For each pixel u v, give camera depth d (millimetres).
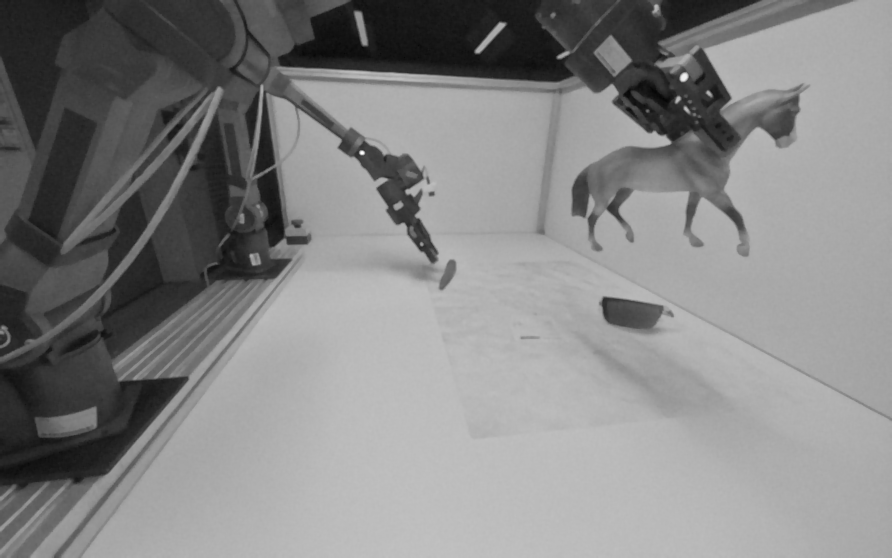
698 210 674
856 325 450
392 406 424
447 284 817
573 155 1121
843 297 462
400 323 628
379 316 653
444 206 1286
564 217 1190
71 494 269
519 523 293
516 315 665
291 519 292
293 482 324
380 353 534
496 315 665
